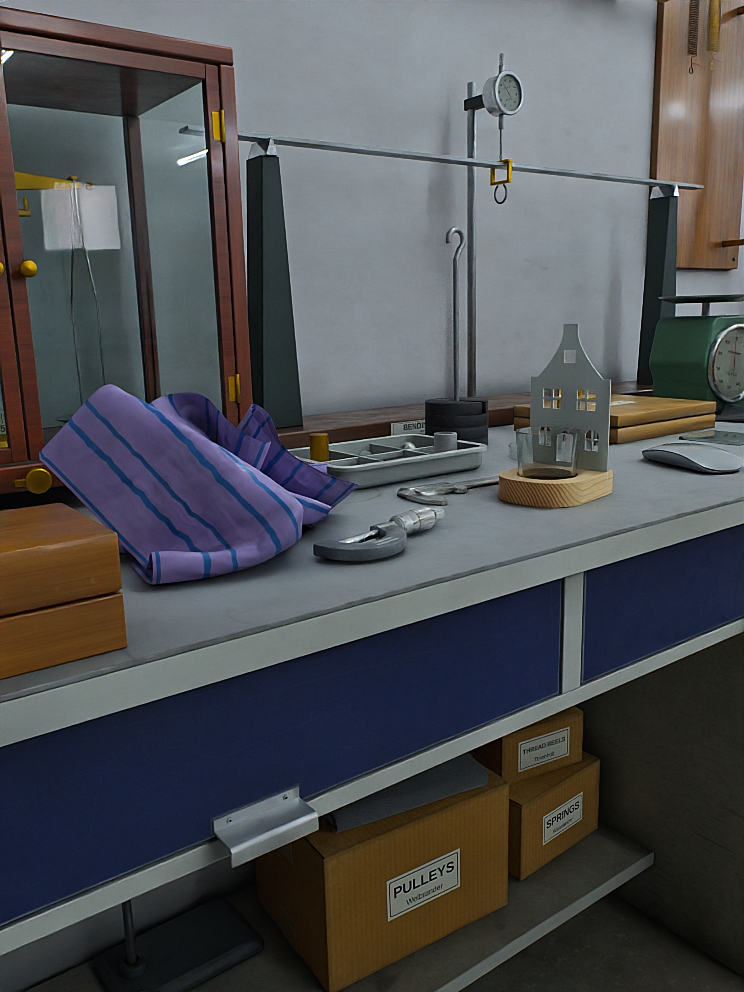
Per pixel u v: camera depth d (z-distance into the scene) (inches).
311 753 20.48
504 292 55.74
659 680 50.05
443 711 23.00
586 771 52.76
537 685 25.24
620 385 59.70
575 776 52.02
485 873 46.49
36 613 15.91
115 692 16.37
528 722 25.20
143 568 22.31
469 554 23.07
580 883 49.59
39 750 16.42
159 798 18.17
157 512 22.44
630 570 27.12
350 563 22.53
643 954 50.27
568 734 52.17
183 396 25.12
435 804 44.28
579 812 52.84
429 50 49.10
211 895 49.44
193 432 22.48
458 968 43.41
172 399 25.06
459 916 45.92
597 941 51.39
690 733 48.83
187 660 17.20
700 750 48.44
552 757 51.89
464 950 44.62
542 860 50.99
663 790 51.01
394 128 48.52
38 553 15.74
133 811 17.85
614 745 53.63
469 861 45.64
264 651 18.29
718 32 61.76
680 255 65.39
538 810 49.90
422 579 21.02
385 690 21.60
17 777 16.24
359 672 20.98
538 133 55.28
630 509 27.73
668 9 60.01
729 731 46.72
